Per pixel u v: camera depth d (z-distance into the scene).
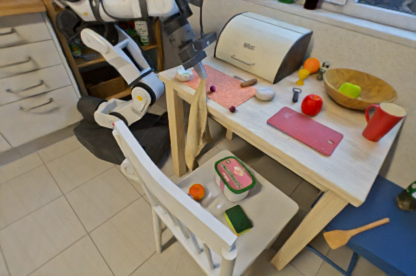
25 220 1.173
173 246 1.136
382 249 0.755
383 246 0.763
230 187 0.783
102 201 1.288
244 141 1.764
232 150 1.679
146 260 1.080
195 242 0.582
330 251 1.181
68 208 1.240
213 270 0.667
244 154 1.658
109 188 1.355
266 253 1.148
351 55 0.980
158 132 1.482
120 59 1.058
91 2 0.631
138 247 1.119
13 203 1.236
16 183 1.329
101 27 1.015
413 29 0.888
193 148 0.967
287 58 0.922
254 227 0.776
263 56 0.961
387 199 0.910
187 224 0.398
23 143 1.427
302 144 0.694
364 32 0.909
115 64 1.095
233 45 1.040
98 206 1.263
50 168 1.428
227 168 0.847
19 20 1.063
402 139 0.998
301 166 0.639
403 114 0.663
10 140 1.307
